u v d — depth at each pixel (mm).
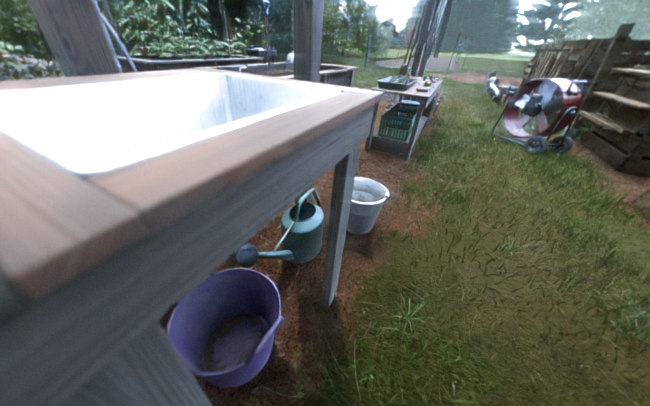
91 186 168
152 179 179
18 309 118
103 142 506
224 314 927
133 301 172
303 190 369
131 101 528
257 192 264
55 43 531
